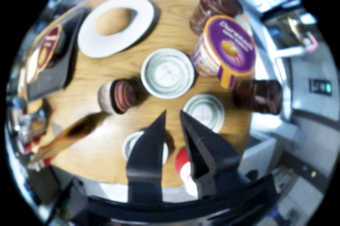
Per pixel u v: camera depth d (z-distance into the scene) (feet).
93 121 0.642
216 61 0.372
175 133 0.754
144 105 0.681
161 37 0.594
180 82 0.652
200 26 0.506
